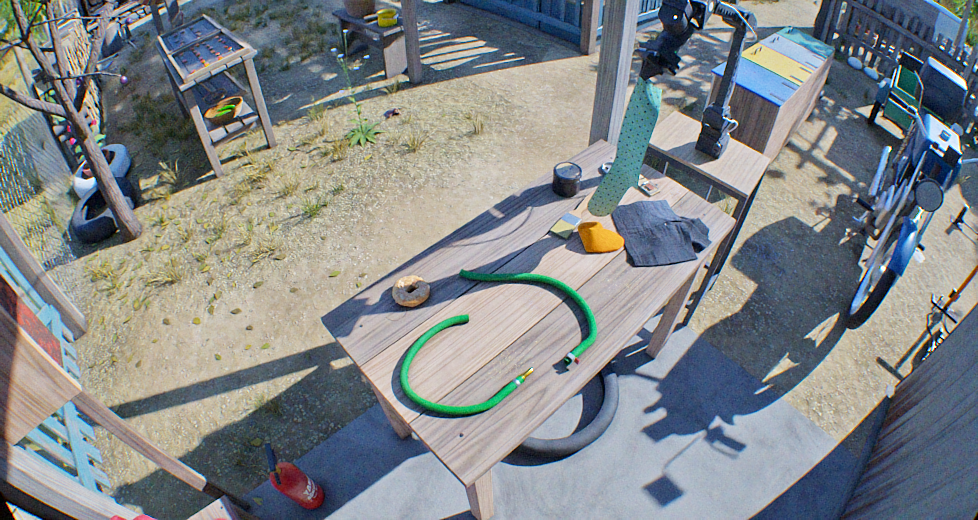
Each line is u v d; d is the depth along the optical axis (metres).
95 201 2.653
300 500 1.382
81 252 2.358
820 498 1.414
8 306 0.589
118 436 0.876
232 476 1.543
